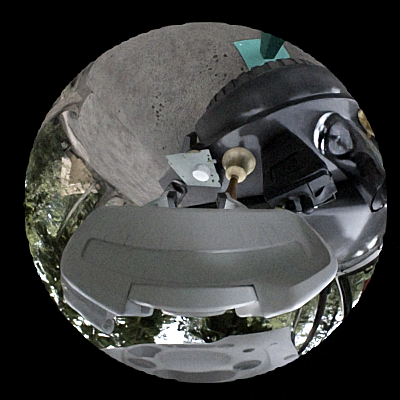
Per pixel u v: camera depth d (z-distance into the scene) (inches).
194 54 14.54
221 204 4.55
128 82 24.53
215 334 118.98
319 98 2.23
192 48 11.89
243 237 2.17
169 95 31.58
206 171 8.44
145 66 18.09
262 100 6.43
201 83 25.36
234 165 7.21
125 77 21.35
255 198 11.36
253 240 2.10
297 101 3.82
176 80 25.30
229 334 104.90
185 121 41.18
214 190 13.36
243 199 13.39
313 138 4.39
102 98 30.38
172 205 4.45
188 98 31.72
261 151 7.18
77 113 35.61
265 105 6.61
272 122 5.13
